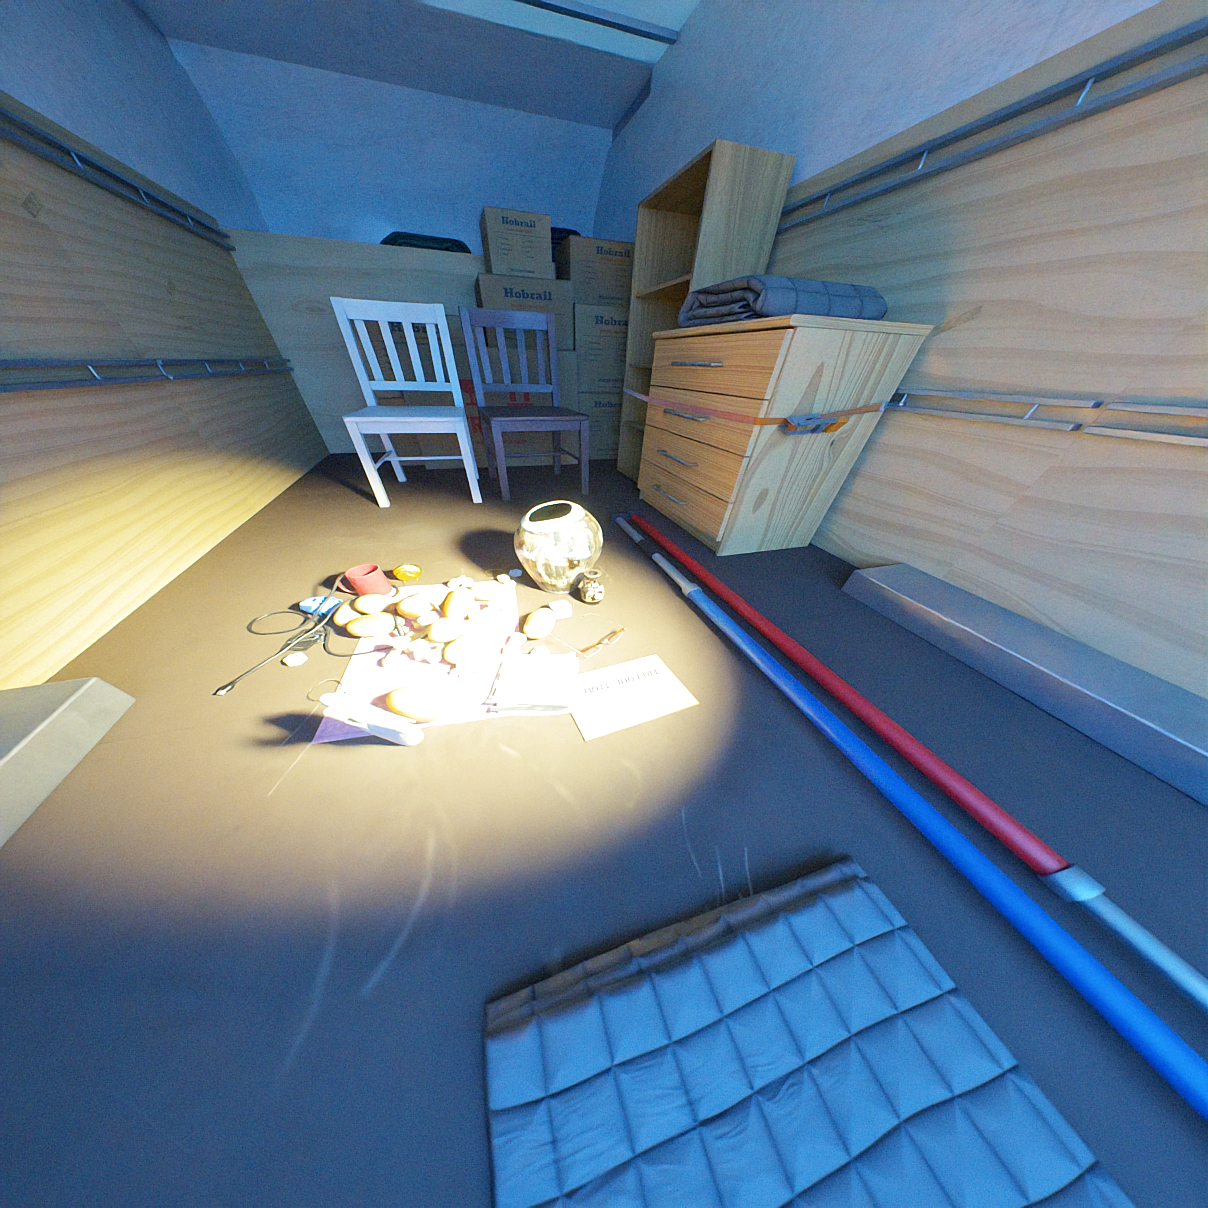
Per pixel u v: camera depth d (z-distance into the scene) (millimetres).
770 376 909
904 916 458
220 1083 338
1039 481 824
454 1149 314
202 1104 328
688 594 1032
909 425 1042
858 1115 325
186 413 1267
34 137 949
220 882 466
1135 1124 335
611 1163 300
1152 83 593
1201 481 640
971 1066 343
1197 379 625
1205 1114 323
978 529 944
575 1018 359
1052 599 843
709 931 425
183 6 1518
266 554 1223
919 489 1052
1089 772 635
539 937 431
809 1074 343
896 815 563
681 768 617
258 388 1765
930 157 885
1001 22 746
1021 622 872
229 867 480
